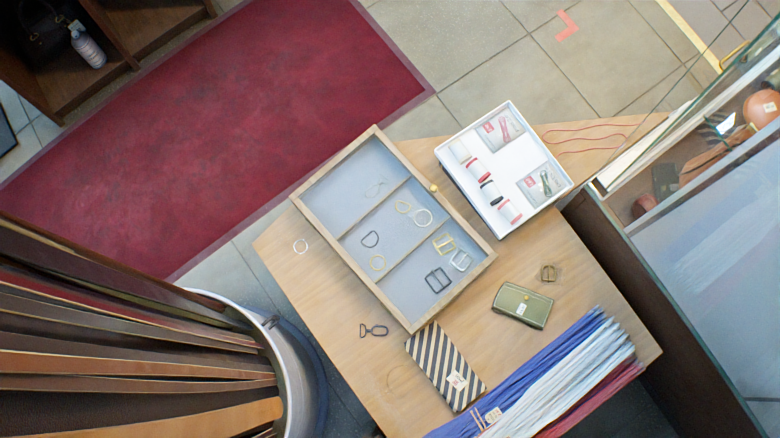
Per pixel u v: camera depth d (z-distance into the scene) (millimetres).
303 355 1536
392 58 1853
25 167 1793
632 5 1902
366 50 1859
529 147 1375
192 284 1720
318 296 1353
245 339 1112
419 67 1852
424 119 1818
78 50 1659
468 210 1391
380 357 1326
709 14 1898
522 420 1238
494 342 1331
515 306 1324
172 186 1774
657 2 1903
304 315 1344
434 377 1291
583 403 1288
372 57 1854
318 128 1808
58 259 536
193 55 1862
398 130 1811
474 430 1265
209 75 1846
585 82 1843
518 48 1866
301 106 1823
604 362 1271
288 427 1166
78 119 1827
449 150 1374
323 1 1896
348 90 1832
